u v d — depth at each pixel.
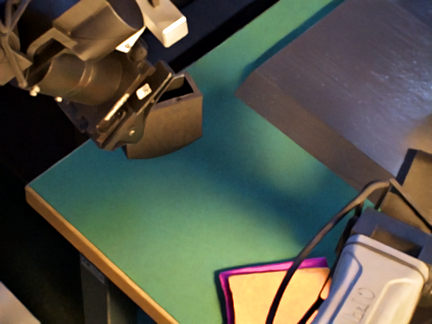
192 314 1.129
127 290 1.166
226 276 1.144
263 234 1.193
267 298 1.128
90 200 1.207
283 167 1.249
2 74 0.900
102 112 1.017
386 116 1.282
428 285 0.810
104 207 1.203
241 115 1.292
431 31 1.369
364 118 1.278
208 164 1.246
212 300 1.140
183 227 1.193
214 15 1.611
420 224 0.900
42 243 2.134
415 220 0.901
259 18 1.389
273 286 1.134
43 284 2.079
